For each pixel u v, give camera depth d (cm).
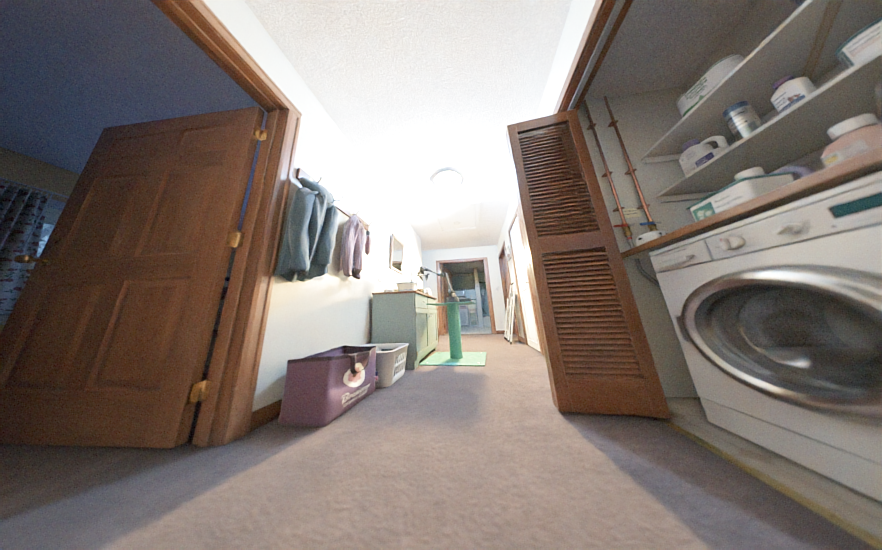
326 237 113.6
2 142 173.1
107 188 103.2
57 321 85.1
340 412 86.8
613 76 128.3
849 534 36.4
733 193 61.1
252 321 82.0
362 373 106.1
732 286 57.5
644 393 77.0
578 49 92.6
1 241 168.4
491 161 196.7
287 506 45.9
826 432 46.5
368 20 100.2
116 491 51.8
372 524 41.3
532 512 42.5
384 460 59.5
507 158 193.6
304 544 38.1
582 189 103.6
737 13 102.4
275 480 53.5
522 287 252.0
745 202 54.3
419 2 95.0
